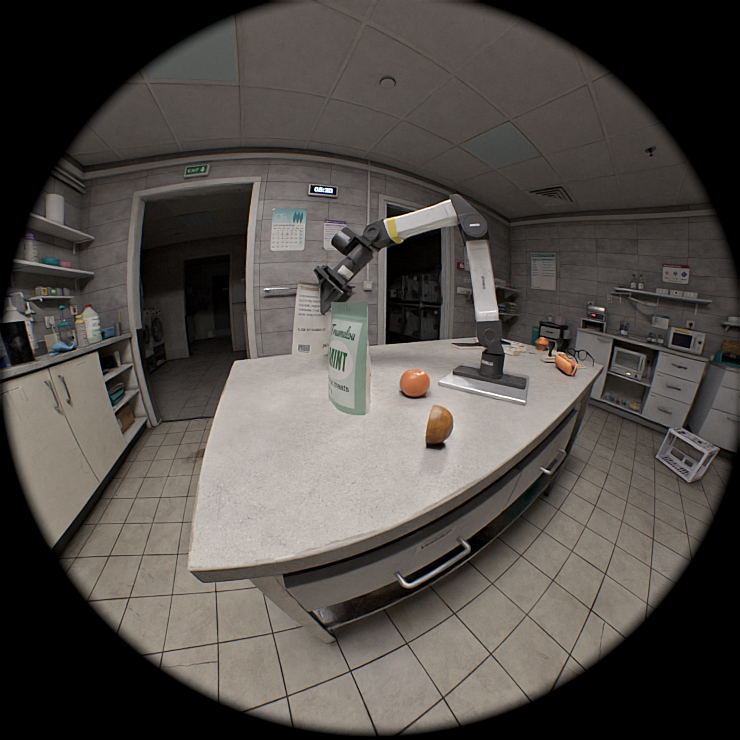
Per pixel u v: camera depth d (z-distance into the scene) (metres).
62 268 0.533
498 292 3.114
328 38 0.385
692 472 0.523
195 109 0.607
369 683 0.227
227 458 0.255
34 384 0.295
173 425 1.530
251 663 0.232
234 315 4.285
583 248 1.959
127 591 0.266
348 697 0.188
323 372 0.631
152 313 2.905
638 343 1.286
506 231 2.955
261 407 0.413
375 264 2.146
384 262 2.183
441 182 2.181
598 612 0.251
